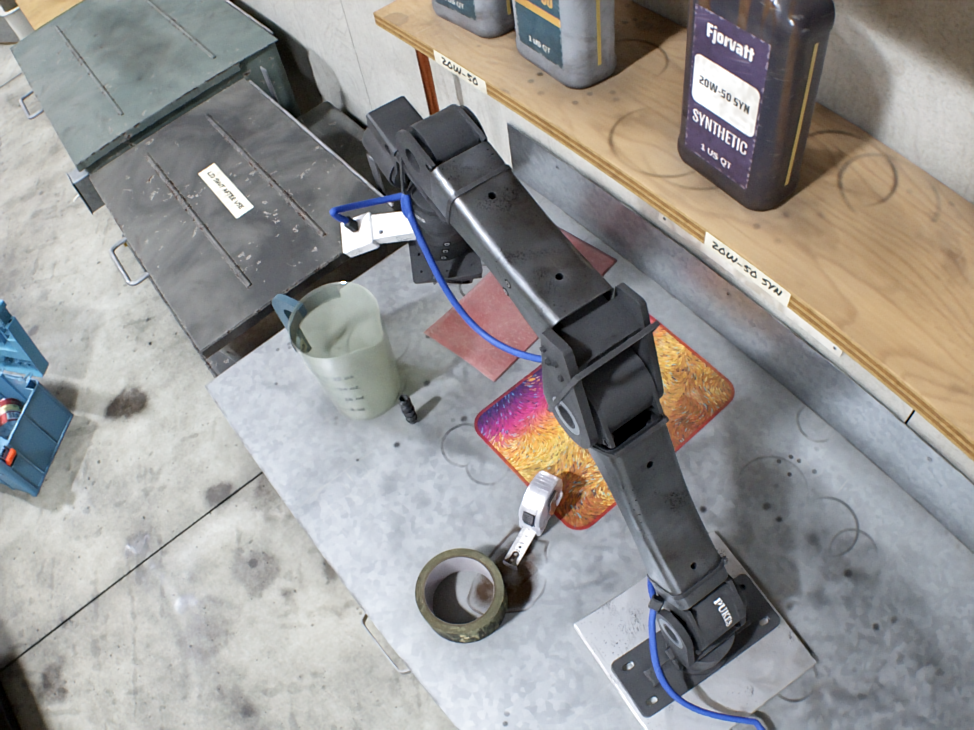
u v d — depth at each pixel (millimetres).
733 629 741
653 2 748
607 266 1125
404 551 930
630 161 633
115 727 1688
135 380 2265
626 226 1072
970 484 765
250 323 1165
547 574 893
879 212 574
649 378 610
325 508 974
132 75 1598
